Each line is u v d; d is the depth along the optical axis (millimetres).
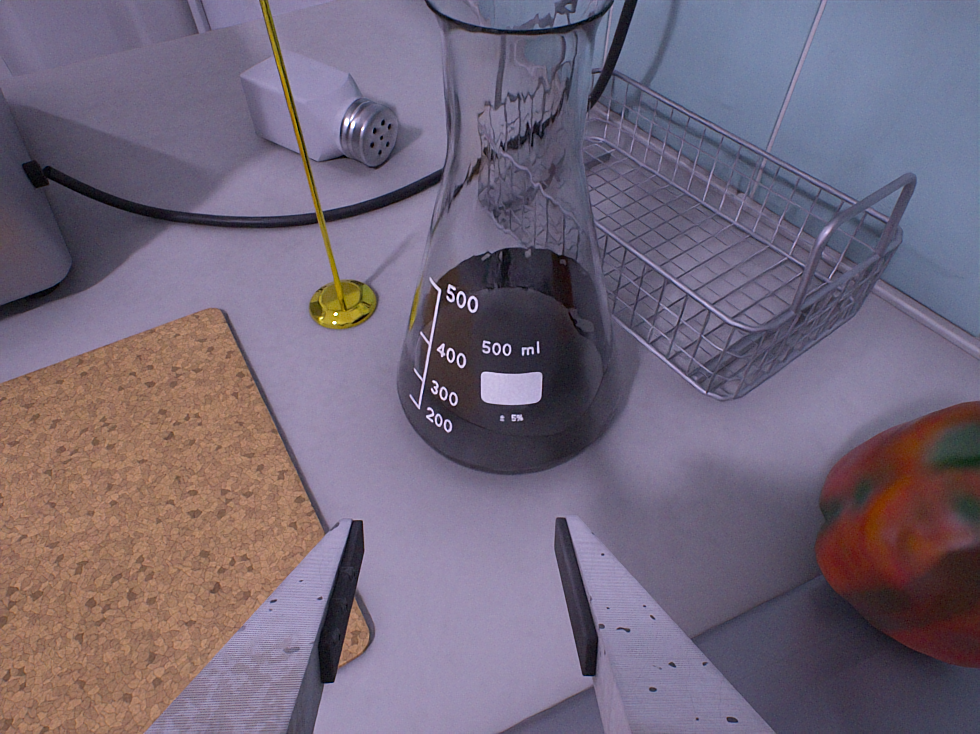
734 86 377
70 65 528
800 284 258
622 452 288
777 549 259
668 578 251
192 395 306
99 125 469
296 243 383
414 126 469
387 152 435
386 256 376
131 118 475
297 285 360
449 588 249
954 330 329
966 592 181
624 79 400
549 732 211
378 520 267
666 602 245
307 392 311
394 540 261
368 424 298
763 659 224
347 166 436
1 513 267
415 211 403
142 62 532
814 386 312
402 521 267
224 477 277
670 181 408
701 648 228
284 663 88
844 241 361
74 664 229
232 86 507
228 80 513
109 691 223
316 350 328
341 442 292
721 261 372
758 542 261
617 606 101
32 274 329
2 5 1340
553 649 234
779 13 336
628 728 80
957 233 311
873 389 311
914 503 192
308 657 89
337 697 224
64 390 308
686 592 247
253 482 275
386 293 355
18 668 229
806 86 341
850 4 306
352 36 565
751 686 217
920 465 194
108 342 332
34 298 353
